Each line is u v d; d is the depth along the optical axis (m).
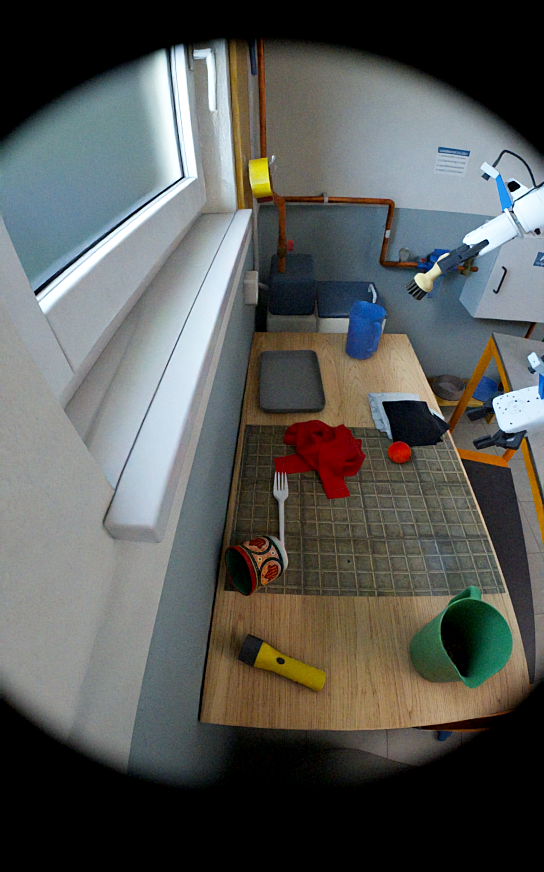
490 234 0.605
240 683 0.537
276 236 1.617
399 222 1.524
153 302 0.467
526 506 1.685
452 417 1.577
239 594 0.646
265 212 1.538
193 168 0.657
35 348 0.244
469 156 1.277
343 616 0.611
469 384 1.425
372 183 1.411
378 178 1.394
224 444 0.739
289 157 1.360
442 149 1.274
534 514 1.649
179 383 0.339
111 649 0.240
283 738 1.070
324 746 1.044
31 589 0.159
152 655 0.324
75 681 0.189
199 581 0.531
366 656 0.560
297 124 1.264
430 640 0.471
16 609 0.147
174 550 0.402
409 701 0.504
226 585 0.658
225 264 0.556
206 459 0.566
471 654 0.513
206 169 0.736
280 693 0.525
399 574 0.661
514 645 0.546
